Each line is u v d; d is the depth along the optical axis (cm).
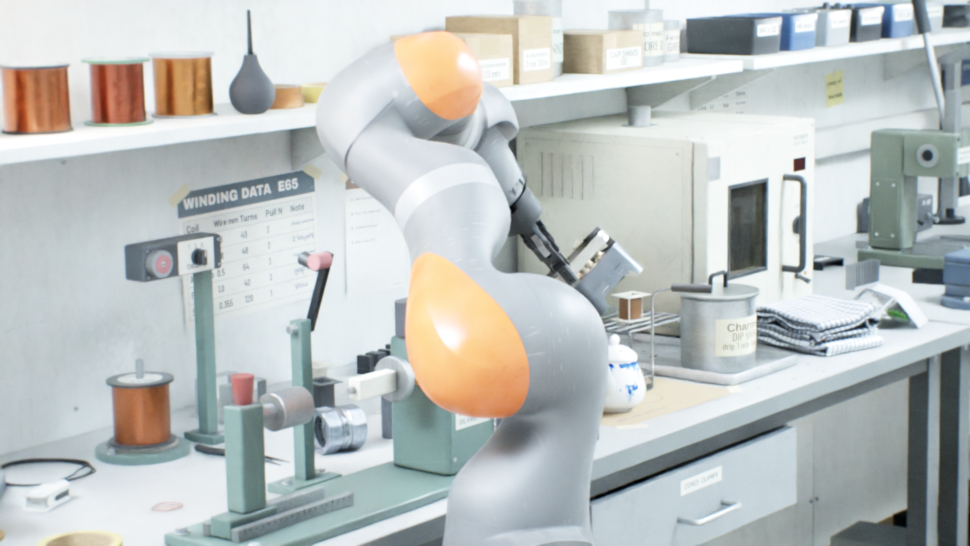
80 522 262.1
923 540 379.3
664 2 412.8
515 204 316.1
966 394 385.9
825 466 484.6
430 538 261.3
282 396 253.0
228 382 321.9
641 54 375.6
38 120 276.7
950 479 387.7
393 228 355.6
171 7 311.9
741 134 364.1
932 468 378.0
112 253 307.5
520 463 249.7
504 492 248.3
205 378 298.6
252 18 325.1
